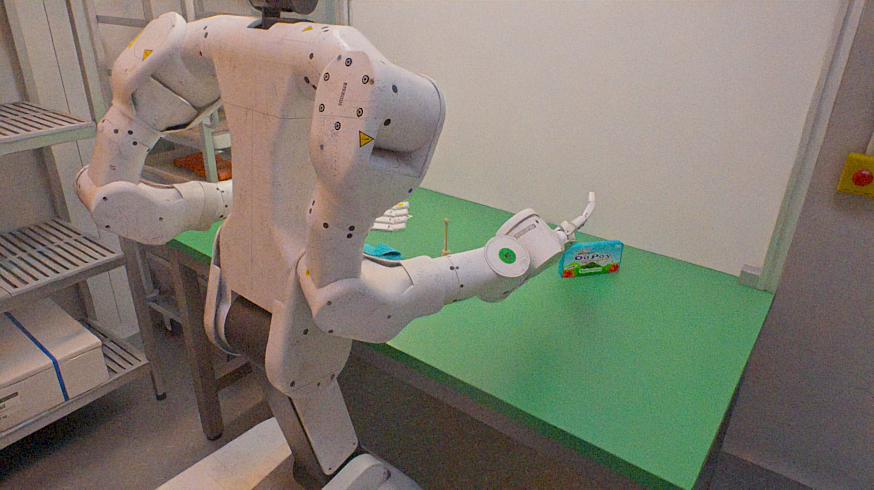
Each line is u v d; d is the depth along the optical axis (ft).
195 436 5.965
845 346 4.982
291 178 2.751
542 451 3.049
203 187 3.519
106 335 6.598
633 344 3.552
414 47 5.576
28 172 6.155
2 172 5.955
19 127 4.903
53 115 5.284
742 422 5.776
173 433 5.996
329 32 2.344
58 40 6.056
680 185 4.450
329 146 2.189
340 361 3.159
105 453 5.720
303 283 2.613
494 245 3.006
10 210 6.109
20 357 5.383
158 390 6.375
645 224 4.726
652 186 4.588
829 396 5.197
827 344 5.064
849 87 4.368
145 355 6.398
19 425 5.257
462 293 2.894
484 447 5.913
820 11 3.567
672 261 4.618
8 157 5.964
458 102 5.471
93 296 7.108
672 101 4.285
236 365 5.916
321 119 2.216
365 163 2.139
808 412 5.355
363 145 2.103
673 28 4.118
